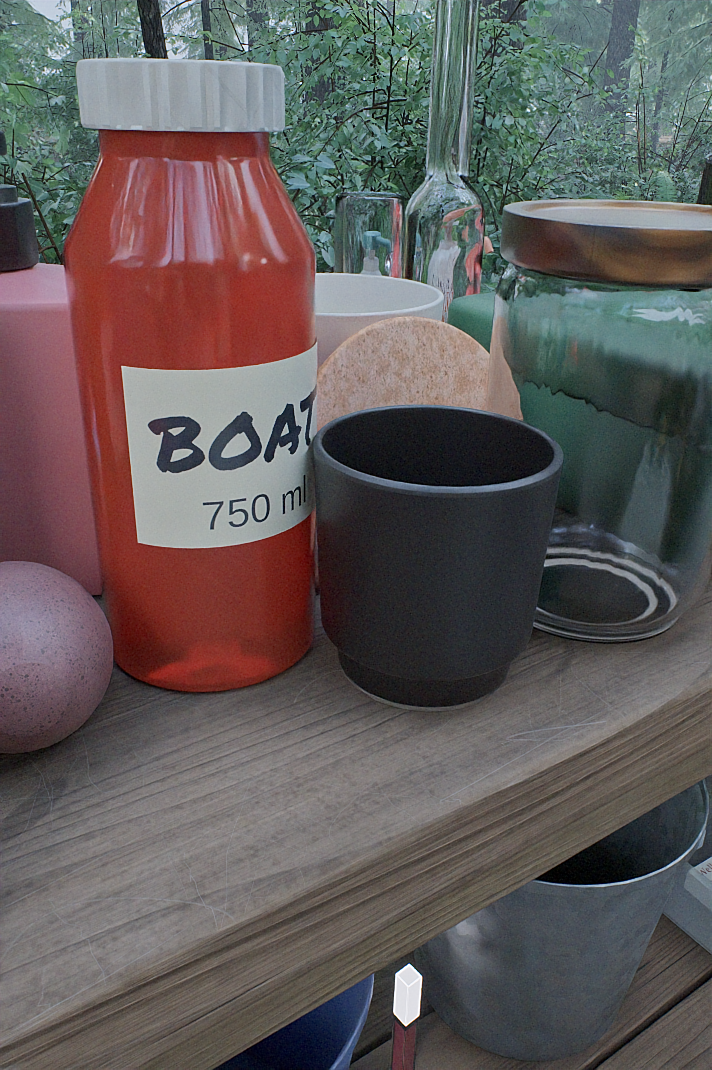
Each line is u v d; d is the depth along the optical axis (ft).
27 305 1.062
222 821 0.859
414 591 0.921
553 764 0.955
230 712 1.014
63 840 0.833
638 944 2.477
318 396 1.214
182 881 0.791
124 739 0.967
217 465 0.919
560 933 2.323
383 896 0.865
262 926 0.778
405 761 0.943
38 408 1.113
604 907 2.275
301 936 0.814
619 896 2.261
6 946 0.727
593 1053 2.698
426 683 0.994
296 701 1.035
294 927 0.804
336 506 0.935
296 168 9.593
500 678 1.046
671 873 2.289
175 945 0.733
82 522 1.187
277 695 1.045
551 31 74.611
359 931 0.863
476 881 1.129
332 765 0.935
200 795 0.891
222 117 0.819
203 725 0.991
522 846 0.980
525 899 2.274
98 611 0.936
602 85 75.712
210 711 1.015
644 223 1.033
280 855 0.821
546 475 0.908
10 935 0.736
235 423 0.907
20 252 1.116
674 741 1.094
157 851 0.823
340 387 1.228
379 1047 2.703
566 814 1.009
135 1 37.208
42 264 1.203
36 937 0.735
